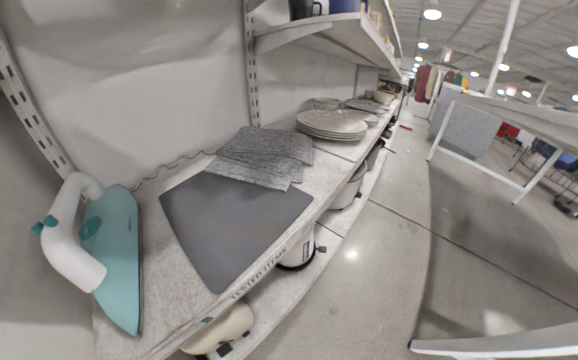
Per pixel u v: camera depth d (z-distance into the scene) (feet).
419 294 1.376
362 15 0.624
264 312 1.140
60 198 0.247
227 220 0.784
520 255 1.104
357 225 2.505
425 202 2.799
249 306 1.180
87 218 0.415
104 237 0.385
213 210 0.836
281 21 1.437
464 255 1.612
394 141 5.545
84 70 0.429
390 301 1.411
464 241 1.824
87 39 0.352
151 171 1.156
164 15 0.643
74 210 0.289
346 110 2.355
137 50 0.651
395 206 2.792
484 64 19.368
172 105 1.092
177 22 0.746
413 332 1.008
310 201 0.900
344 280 1.762
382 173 3.737
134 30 0.555
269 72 1.742
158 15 0.612
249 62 1.483
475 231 1.916
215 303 0.445
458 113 4.091
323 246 1.614
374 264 1.894
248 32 1.208
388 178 3.560
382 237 2.254
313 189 1.001
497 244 1.510
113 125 0.749
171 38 0.791
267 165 1.064
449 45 19.630
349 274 1.825
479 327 0.696
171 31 0.757
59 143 0.437
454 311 1.013
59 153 0.437
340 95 3.563
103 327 0.234
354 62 3.259
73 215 0.275
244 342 0.890
